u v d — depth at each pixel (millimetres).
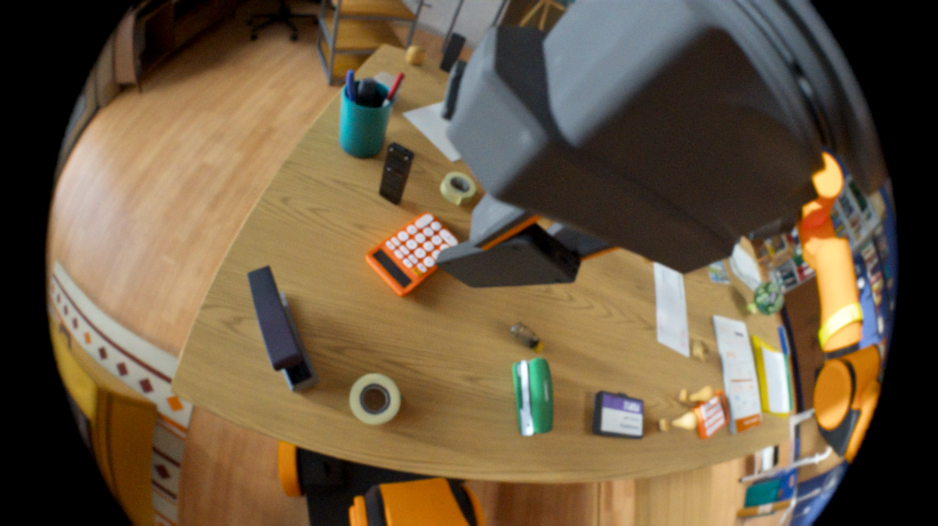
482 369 389
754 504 1165
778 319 2641
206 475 622
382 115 416
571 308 491
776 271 2924
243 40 1544
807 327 2240
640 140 57
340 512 635
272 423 270
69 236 576
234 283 318
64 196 563
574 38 60
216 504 588
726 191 65
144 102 1039
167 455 576
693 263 99
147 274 797
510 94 60
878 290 1220
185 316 818
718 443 478
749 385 594
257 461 726
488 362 396
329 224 403
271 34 1667
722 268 800
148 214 878
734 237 83
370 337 356
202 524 518
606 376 454
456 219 488
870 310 1399
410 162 382
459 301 423
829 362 191
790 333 2675
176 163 1020
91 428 228
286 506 693
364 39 1518
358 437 298
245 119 1270
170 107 1110
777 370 704
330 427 292
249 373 283
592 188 70
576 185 70
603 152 62
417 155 524
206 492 592
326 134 473
